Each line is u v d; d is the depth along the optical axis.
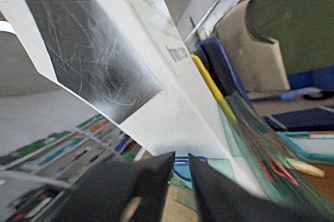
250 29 0.480
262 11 0.484
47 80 2.606
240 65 0.570
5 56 1.938
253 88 0.626
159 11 0.118
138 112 0.125
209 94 0.199
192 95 0.097
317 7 0.402
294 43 0.472
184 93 0.082
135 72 0.082
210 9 0.549
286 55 0.504
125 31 0.067
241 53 0.524
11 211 2.161
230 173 0.137
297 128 0.853
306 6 0.413
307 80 0.634
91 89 0.126
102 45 0.078
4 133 2.338
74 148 2.670
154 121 0.125
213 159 0.131
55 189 2.402
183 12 4.688
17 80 2.317
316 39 0.439
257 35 0.475
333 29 0.412
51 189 2.164
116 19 0.065
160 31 0.093
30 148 2.132
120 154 3.333
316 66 0.479
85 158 2.812
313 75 0.600
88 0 0.064
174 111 0.099
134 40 0.068
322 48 0.444
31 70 2.258
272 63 0.466
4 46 1.841
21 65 2.119
